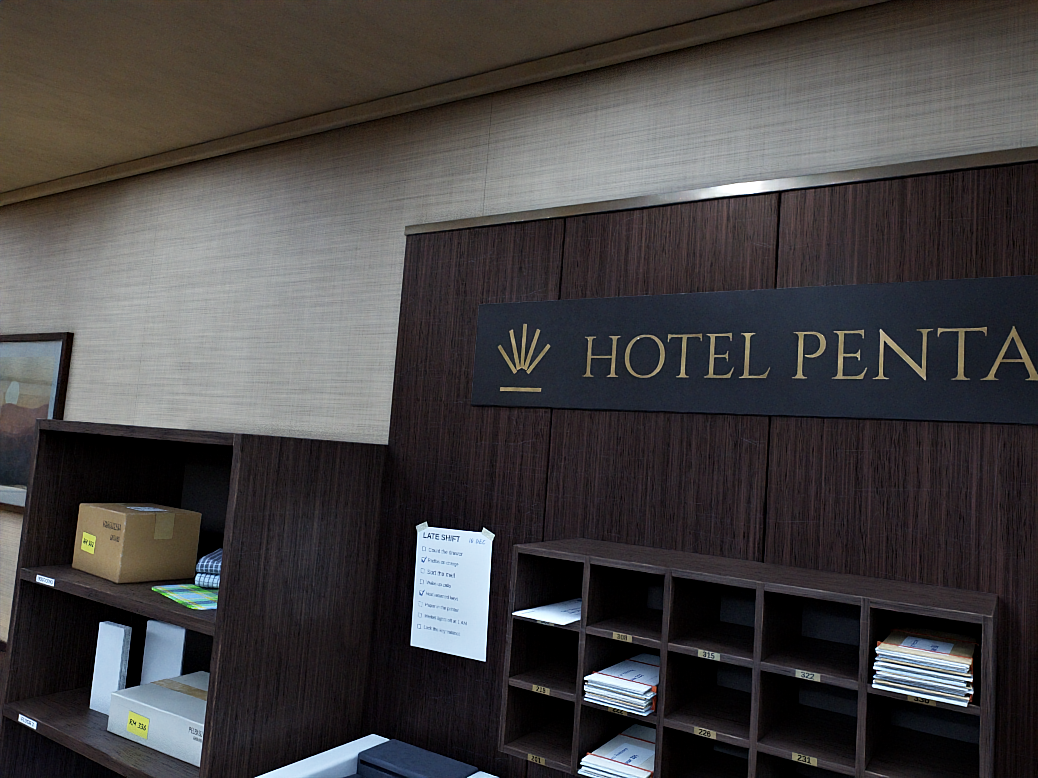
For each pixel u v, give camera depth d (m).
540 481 1.708
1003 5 1.344
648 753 1.326
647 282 1.625
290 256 2.270
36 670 2.047
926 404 1.312
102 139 2.564
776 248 1.489
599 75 1.770
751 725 1.157
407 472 1.914
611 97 1.746
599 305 1.670
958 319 1.301
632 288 1.642
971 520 1.265
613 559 1.309
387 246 2.065
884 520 1.334
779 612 1.247
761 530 1.442
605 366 1.646
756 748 1.150
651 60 1.702
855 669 1.157
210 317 2.441
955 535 1.275
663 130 1.667
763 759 1.180
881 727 1.199
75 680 2.132
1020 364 1.247
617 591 1.421
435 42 1.797
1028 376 1.239
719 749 1.429
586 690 1.295
